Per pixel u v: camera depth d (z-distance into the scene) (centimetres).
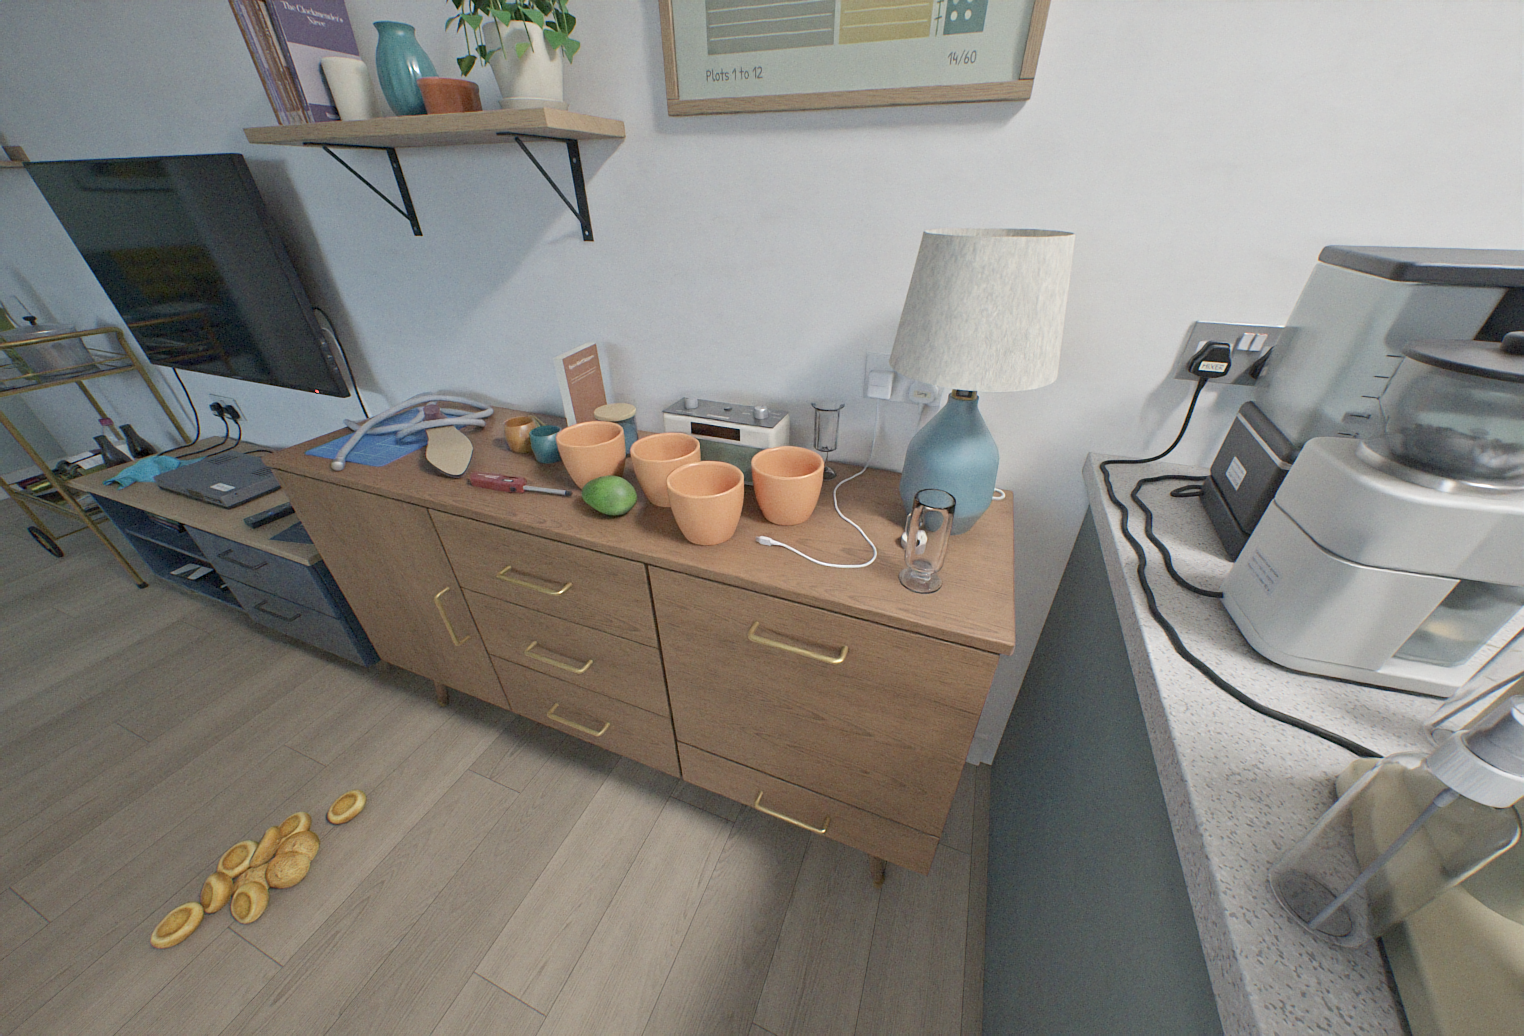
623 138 92.5
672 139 89.6
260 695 157.7
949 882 114.5
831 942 105.4
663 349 111.1
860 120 78.6
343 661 169.1
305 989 99.5
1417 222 63.5
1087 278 78.1
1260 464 60.4
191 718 150.9
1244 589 52.8
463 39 94.1
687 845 121.2
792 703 85.9
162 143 135.1
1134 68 65.7
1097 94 68.0
